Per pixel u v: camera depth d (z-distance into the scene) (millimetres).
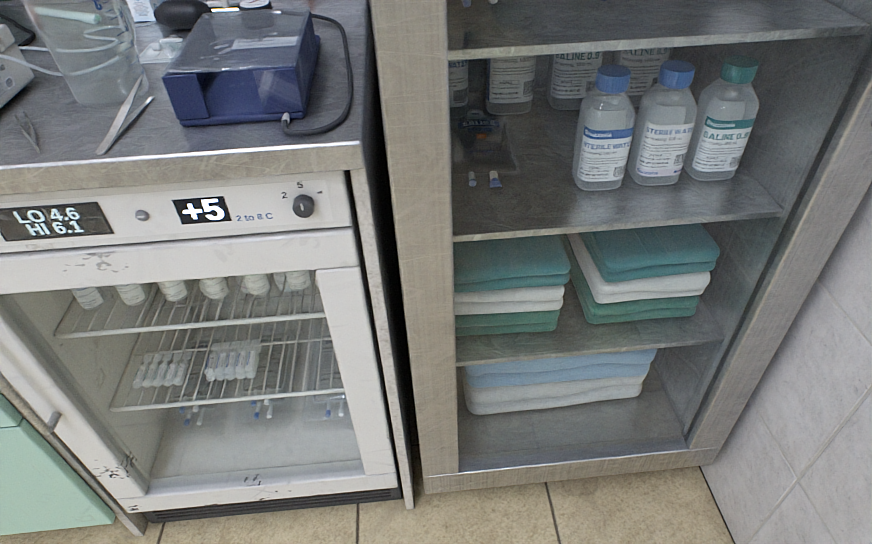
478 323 1007
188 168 604
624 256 948
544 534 1181
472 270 934
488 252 958
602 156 829
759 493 1052
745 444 1086
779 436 977
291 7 944
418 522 1208
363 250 733
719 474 1194
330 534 1194
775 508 1008
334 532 1197
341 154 610
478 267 938
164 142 613
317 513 1229
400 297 1449
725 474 1170
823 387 858
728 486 1161
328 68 749
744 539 1116
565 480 1268
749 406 1062
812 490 903
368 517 1219
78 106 685
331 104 669
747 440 1078
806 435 906
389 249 1069
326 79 723
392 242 1233
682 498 1229
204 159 599
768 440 1011
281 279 1209
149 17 900
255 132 623
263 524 1214
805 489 920
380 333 841
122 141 617
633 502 1226
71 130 640
